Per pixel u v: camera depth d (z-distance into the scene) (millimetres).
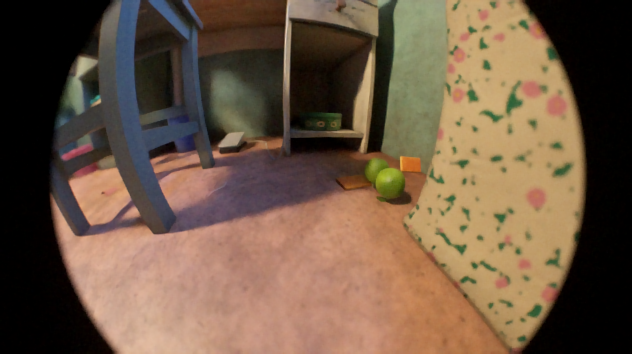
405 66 359
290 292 102
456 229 101
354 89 524
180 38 153
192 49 194
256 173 335
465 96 81
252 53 623
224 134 793
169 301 60
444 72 237
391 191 202
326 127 504
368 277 116
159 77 418
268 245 150
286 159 438
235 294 91
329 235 171
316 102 854
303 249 149
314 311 87
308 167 381
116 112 55
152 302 50
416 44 284
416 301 84
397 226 182
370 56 377
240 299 88
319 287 108
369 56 382
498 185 61
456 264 91
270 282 109
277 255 139
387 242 157
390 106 483
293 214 206
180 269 94
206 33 445
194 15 139
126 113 68
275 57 671
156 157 484
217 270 108
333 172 355
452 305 68
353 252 146
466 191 93
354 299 96
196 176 304
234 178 305
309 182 302
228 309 77
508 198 52
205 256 119
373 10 274
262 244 150
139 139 95
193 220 166
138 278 60
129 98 68
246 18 432
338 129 539
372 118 616
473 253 77
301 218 199
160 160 433
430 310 72
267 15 442
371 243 157
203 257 117
